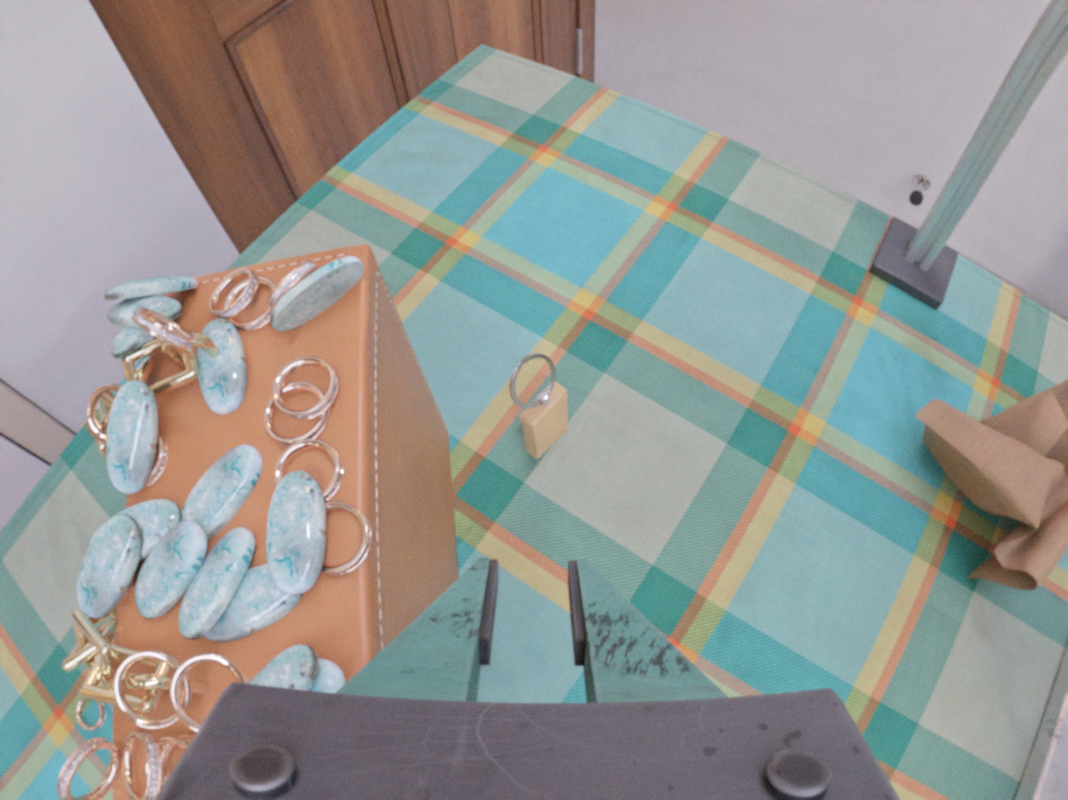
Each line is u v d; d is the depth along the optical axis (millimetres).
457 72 564
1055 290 1171
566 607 345
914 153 1176
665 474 377
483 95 545
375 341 226
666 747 54
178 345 180
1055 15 241
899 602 332
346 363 210
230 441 200
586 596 129
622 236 461
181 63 634
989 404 384
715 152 498
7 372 496
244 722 55
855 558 346
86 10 404
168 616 174
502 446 391
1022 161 1018
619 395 403
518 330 429
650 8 1281
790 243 452
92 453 403
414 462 269
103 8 516
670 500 370
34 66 392
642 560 355
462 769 52
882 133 1190
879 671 315
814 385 398
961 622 322
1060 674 295
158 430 204
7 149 406
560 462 385
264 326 220
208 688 163
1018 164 1029
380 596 187
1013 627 316
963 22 897
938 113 1069
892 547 347
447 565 318
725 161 493
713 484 373
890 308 422
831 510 360
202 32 634
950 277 419
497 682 329
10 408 497
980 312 418
